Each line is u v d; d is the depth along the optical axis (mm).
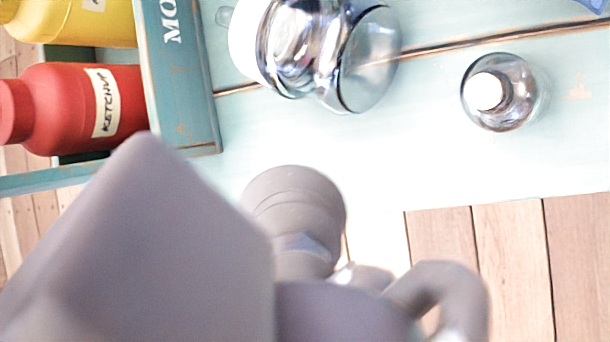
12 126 290
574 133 329
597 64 320
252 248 59
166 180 53
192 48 393
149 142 56
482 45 342
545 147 336
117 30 380
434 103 355
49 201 1565
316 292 67
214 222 56
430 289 72
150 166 52
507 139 343
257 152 403
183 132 373
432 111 356
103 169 52
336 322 63
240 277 52
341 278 87
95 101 339
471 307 65
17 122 292
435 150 359
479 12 340
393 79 363
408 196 368
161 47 363
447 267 72
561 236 1070
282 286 68
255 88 399
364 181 377
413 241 1172
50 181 281
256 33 316
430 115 357
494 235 1114
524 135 339
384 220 1188
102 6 354
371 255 1207
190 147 379
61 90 315
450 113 353
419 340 69
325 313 64
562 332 1088
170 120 363
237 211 63
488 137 346
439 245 1154
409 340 67
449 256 1149
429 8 350
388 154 369
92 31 360
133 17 386
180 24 384
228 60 403
